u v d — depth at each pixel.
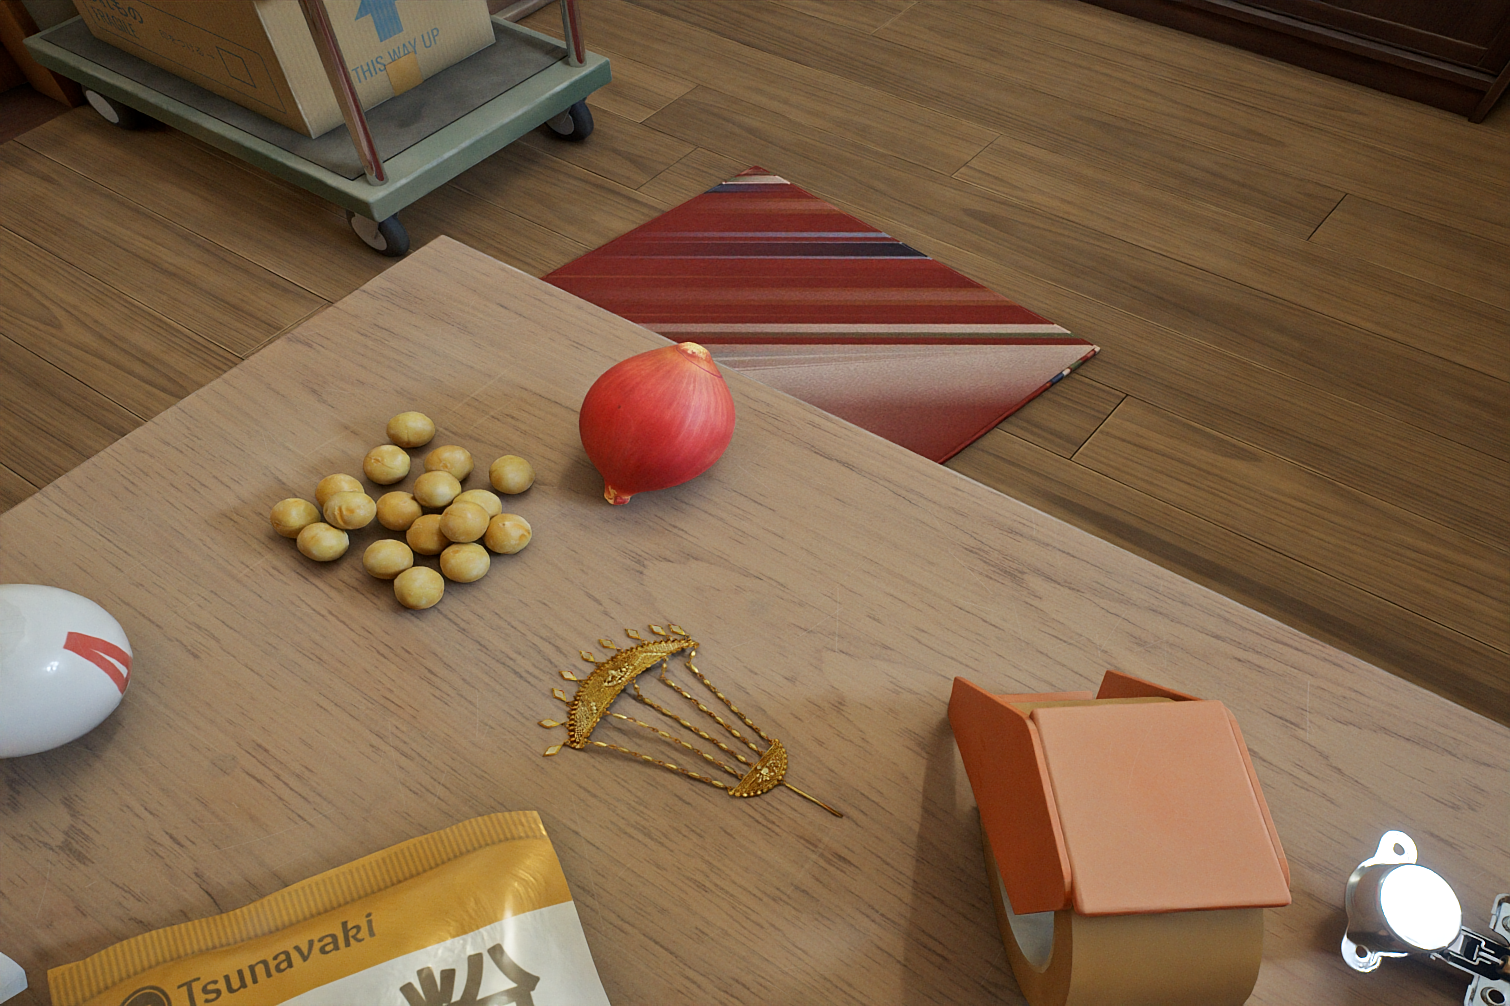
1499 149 1.913
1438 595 1.373
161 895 0.446
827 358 1.607
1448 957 0.417
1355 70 2.014
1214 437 1.528
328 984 0.391
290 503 0.537
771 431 0.591
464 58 1.781
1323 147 1.918
